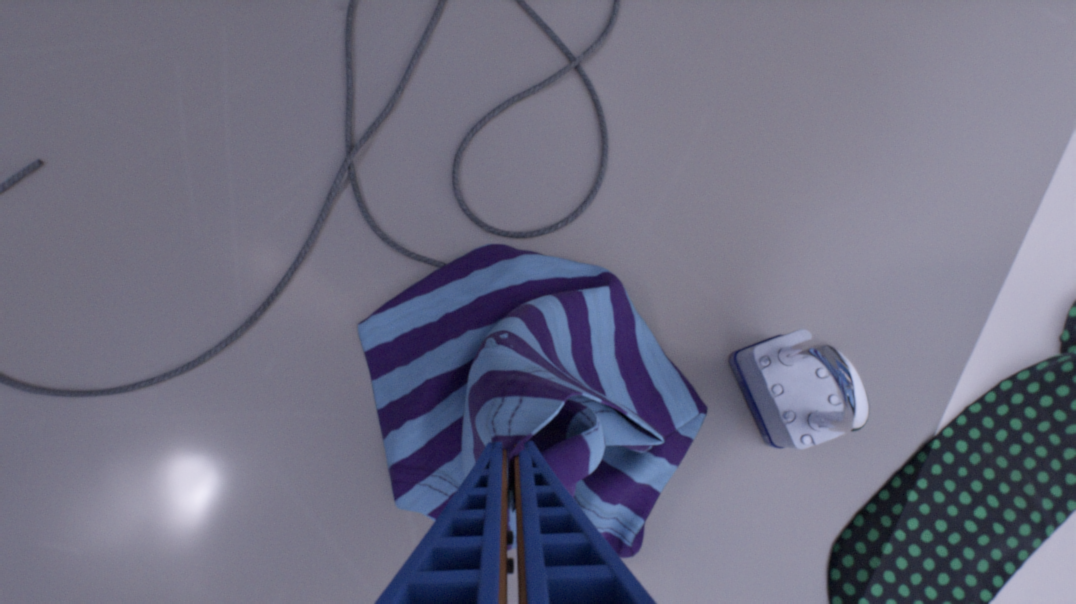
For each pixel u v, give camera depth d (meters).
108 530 0.307
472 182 0.334
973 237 0.314
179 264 0.333
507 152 0.337
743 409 0.303
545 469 0.130
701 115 0.335
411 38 0.354
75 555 0.305
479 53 0.350
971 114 0.328
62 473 0.314
